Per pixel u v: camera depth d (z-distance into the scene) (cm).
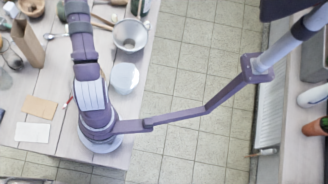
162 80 144.2
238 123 142.0
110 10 64.3
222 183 134.9
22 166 130.3
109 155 57.2
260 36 153.7
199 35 151.3
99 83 29.5
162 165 134.8
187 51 148.7
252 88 146.7
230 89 35.2
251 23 155.1
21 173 129.5
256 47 152.1
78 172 131.4
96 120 37.2
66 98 59.1
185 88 144.1
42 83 59.5
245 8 156.9
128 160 57.2
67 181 130.2
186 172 134.9
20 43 49.6
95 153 57.0
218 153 138.0
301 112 96.2
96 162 56.7
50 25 62.5
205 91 144.5
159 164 134.8
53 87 59.4
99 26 62.0
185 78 145.3
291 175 91.2
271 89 121.2
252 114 143.6
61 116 58.2
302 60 99.1
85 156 56.8
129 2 65.1
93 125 40.3
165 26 151.0
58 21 62.8
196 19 153.2
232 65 148.8
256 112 142.2
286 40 23.4
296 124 95.1
